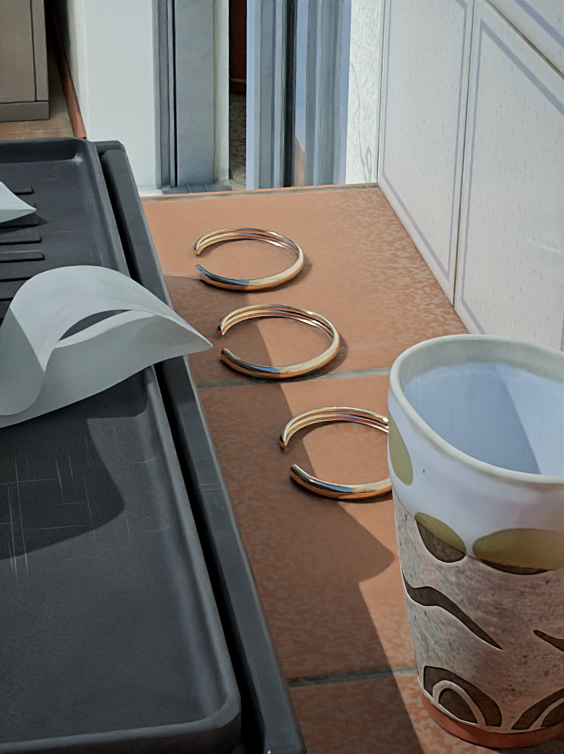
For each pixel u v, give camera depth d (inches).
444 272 32.00
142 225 28.36
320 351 30.20
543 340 26.73
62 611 19.34
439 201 31.96
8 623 19.13
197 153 124.94
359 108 40.53
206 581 19.20
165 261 33.31
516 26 26.84
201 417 23.02
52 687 18.19
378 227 34.84
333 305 31.76
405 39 33.46
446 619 20.24
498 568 19.30
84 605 19.44
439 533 19.62
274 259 33.46
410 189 33.96
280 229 34.69
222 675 17.80
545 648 19.89
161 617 19.27
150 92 123.38
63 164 30.82
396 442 20.18
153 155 125.66
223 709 17.30
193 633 18.96
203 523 20.89
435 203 32.24
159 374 24.20
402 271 33.07
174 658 18.64
